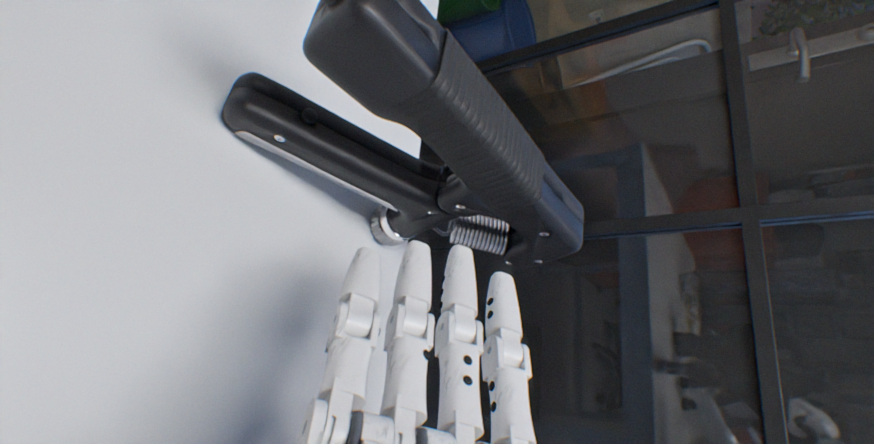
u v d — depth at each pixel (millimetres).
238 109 201
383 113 180
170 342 187
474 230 275
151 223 185
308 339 245
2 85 151
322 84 270
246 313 216
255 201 226
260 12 238
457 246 206
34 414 150
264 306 225
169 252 190
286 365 232
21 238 151
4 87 151
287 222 240
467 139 185
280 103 209
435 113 175
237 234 216
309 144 215
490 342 184
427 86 163
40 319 153
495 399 167
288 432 229
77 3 170
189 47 204
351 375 145
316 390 246
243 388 211
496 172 201
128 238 177
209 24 213
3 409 144
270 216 232
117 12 181
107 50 177
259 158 230
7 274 148
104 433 165
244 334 214
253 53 232
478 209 232
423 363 159
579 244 250
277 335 229
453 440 143
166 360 185
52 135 160
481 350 174
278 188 238
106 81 176
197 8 209
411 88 165
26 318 150
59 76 164
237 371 210
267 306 226
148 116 187
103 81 175
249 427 212
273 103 207
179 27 201
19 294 149
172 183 193
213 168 209
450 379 162
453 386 159
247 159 224
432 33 164
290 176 245
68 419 157
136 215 180
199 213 202
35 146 156
